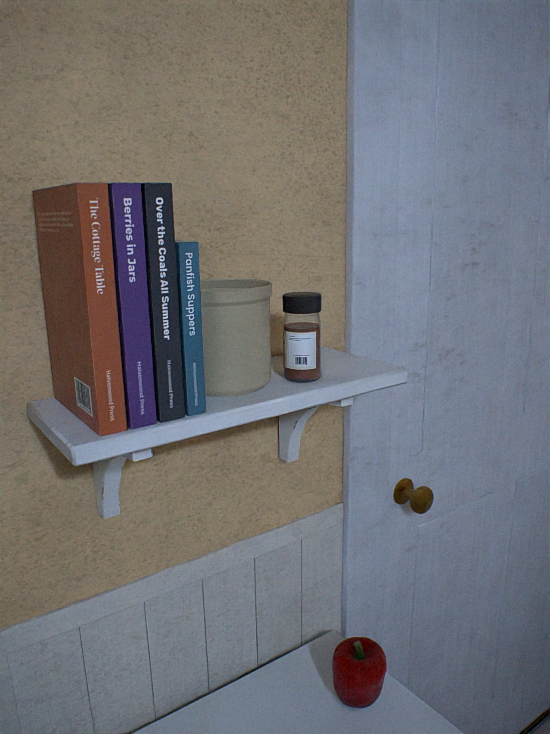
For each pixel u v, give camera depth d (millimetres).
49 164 637
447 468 1187
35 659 732
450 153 1010
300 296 695
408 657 1243
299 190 834
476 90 1018
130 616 802
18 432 674
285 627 981
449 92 981
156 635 833
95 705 796
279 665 946
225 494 863
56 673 753
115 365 555
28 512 698
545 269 1249
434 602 1250
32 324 660
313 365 716
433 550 1209
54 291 609
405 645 1227
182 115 713
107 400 557
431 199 1010
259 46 754
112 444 558
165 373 587
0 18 581
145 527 796
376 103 861
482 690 1470
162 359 582
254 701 874
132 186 531
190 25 696
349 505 996
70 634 754
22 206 630
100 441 553
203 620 877
